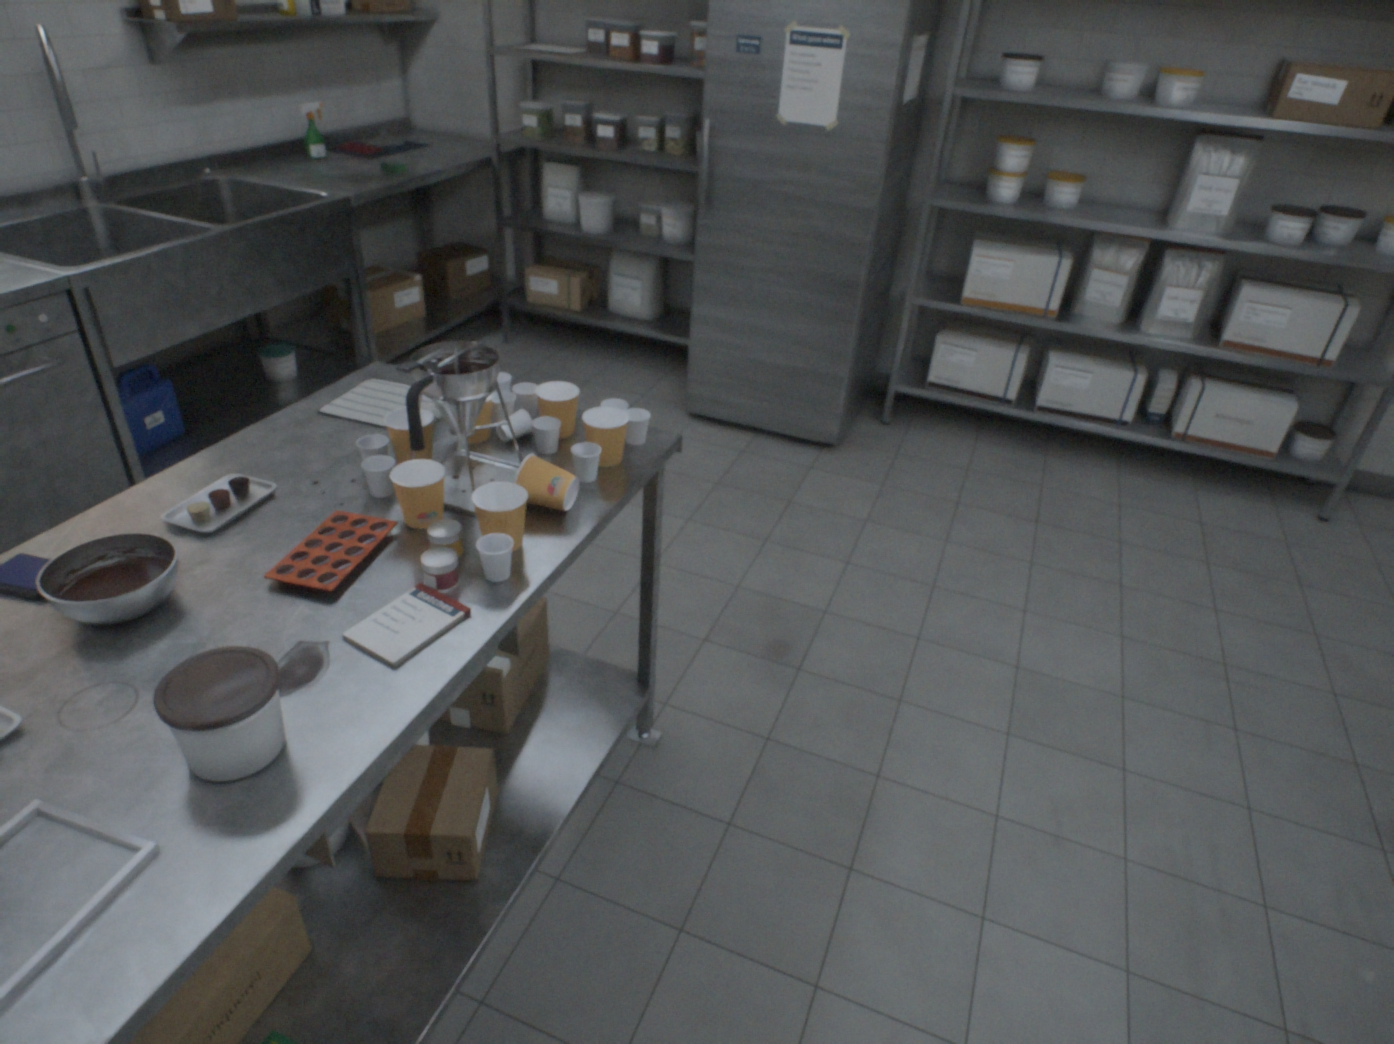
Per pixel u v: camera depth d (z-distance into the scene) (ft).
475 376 4.789
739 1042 5.550
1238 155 10.235
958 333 12.483
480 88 14.205
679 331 13.902
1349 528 11.370
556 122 14.001
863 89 9.875
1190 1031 5.774
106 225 10.170
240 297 9.944
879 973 5.983
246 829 3.244
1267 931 6.421
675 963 5.959
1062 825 7.118
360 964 5.166
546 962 5.913
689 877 6.520
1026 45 11.155
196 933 2.900
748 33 10.041
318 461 5.508
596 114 12.613
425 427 5.368
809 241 10.934
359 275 11.745
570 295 14.301
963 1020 5.748
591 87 13.515
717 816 6.996
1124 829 7.120
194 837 3.203
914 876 6.638
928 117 11.971
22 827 3.195
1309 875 6.851
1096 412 12.007
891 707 8.139
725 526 10.554
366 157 12.906
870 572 9.928
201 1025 4.428
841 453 12.298
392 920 5.407
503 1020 5.580
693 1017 5.664
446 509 5.132
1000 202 11.340
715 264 11.547
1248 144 10.228
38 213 9.637
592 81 13.464
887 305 13.318
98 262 8.403
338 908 5.453
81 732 3.582
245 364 12.080
